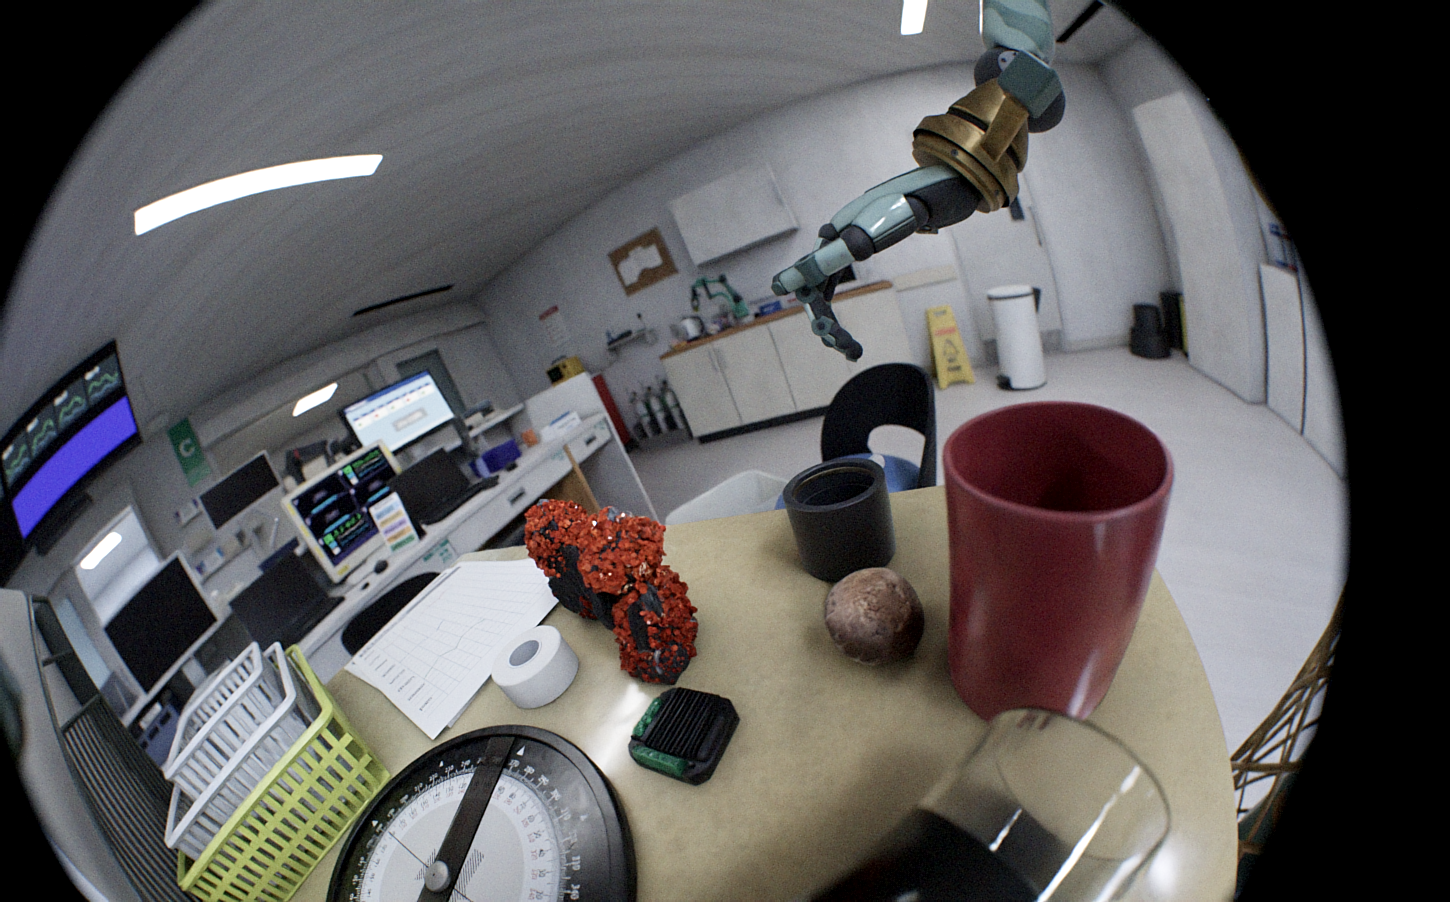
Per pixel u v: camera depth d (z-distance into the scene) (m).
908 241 2.438
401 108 0.957
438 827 0.162
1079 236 1.611
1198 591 0.505
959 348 2.454
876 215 0.151
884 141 2.027
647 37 1.092
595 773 0.167
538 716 0.228
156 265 0.596
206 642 1.024
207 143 0.366
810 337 2.774
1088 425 0.095
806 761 0.142
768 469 2.680
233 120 0.380
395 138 1.135
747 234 2.726
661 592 0.217
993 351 2.575
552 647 0.242
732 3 0.883
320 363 2.830
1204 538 0.571
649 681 0.216
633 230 3.318
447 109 1.134
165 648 0.687
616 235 3.405
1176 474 0.825
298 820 0.148
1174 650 0.073
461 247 2.874
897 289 2.685
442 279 3.347
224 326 1.456
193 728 0.202
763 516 0.328
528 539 0.283
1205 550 0.547
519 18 0.727
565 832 0.145
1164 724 0.058
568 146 2.025
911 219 0.147
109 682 0.486
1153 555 0.057
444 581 0.512
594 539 0.205
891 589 0.161
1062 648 0.078
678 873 0.119
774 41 1.248
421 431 2.007
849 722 0.148
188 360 1.366
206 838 0.093
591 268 3.702
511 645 0.262
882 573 0.169
